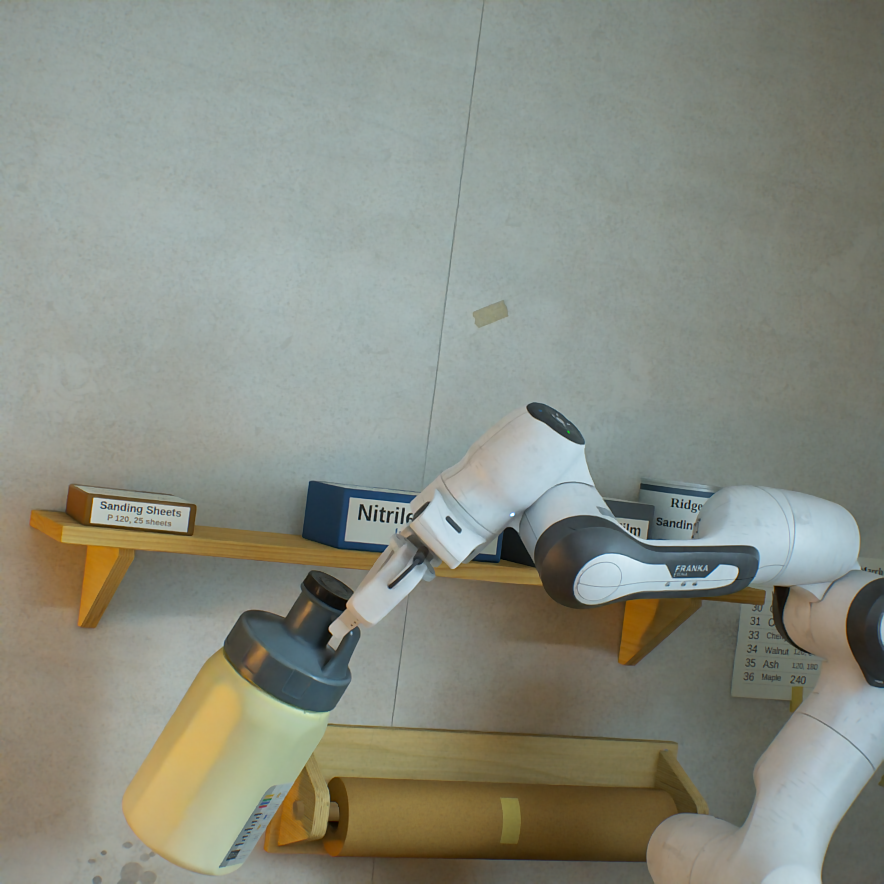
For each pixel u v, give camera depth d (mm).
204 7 2015
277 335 2070
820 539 1881
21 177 1942
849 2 2368
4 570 1957
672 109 2268
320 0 2070
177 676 2043
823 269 2374
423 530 1704
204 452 2042
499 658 2209
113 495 1832
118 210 1987
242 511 2064
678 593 1788
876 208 2404
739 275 2321
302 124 2069
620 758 2264
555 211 2208
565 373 2225
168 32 2000
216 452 2048
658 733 2308
